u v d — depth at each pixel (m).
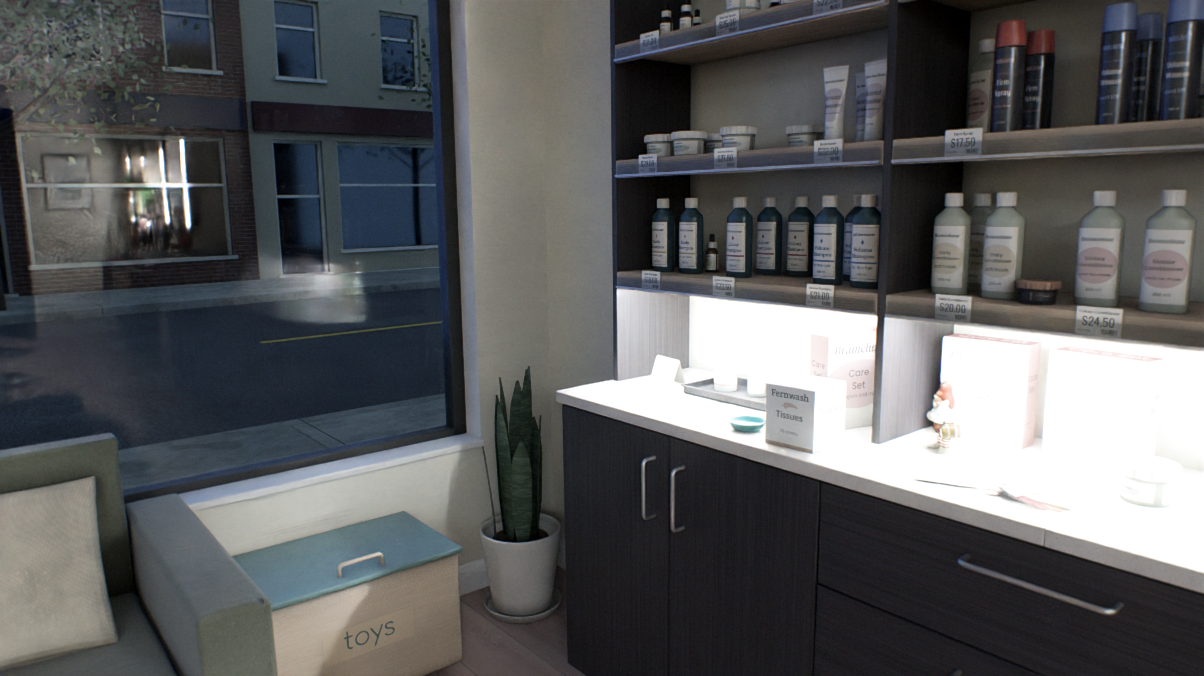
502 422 2.559
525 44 2.723
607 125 2.551
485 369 2.778
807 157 1.647
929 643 1.356
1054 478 1.385
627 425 1.912
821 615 1.528
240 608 1.515
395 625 2.213
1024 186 1.586
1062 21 1.496
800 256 1.918
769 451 1.571
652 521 1.881
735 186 2.160
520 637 2.530
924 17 1.519
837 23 1.719
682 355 2.350
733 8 1.774
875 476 1.413
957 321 1.437
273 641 1.559
